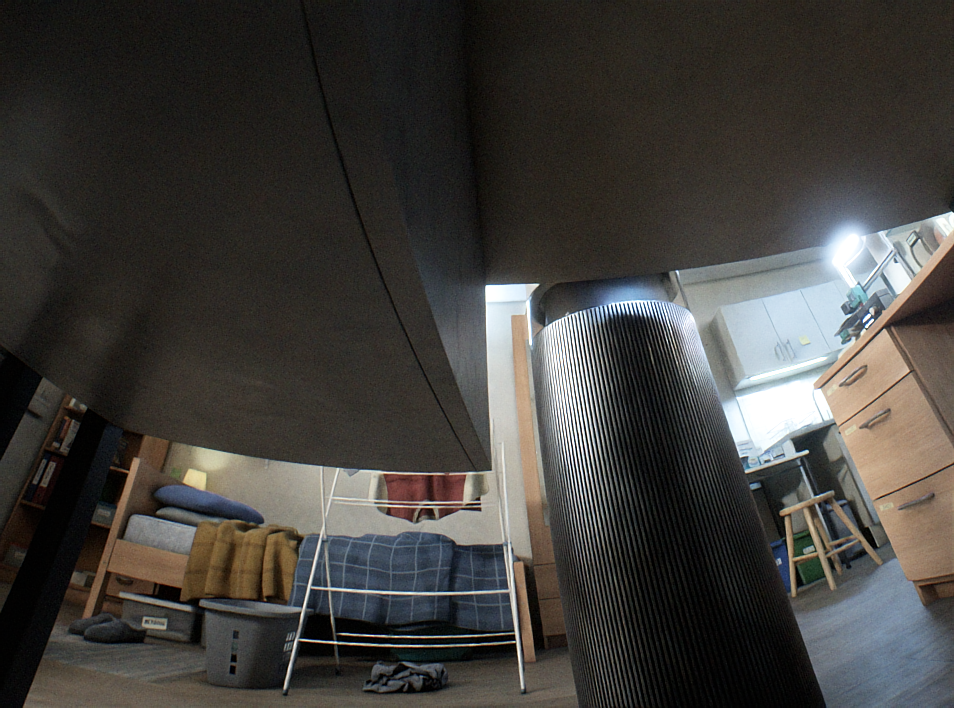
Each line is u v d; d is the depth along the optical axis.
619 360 0.485
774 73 0.430
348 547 1.228
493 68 0.370
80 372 0.166
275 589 0.951
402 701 0.544
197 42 0.091
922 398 0.846
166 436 0.232
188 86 0.095
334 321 0.154
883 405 0.961
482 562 1.329
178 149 0.103
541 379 0.509
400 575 1.179
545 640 1.196
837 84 0.455
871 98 0.479
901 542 0.737
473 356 0.285
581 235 0.494
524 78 0.380
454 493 1.451
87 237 0.112
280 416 0.206
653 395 0.448
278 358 0.166
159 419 0.209
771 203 0.533
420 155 0.162
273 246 0.127
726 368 3.200
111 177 0.103
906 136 0.531
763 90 0.437
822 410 2.871
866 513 1.821
